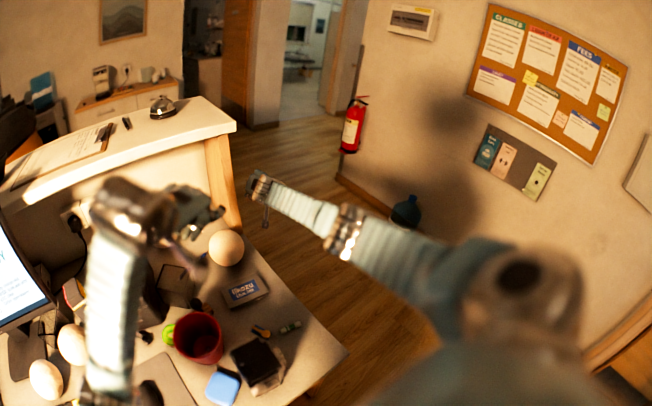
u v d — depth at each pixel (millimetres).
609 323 862
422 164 1771
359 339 1263
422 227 1950
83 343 300
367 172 2194
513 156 1231
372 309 1433
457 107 1427
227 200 702
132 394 185
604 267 905
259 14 2307
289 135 3244
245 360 356
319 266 1644
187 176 743
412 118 1699
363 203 2284
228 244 620
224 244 616
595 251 952
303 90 5447
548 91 955
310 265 1638
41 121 964
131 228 171
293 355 502
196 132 528
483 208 1516
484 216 1526
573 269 106
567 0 626
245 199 2068
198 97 740
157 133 491
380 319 1383
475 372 60
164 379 370
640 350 528
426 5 1266
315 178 2493
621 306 789
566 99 890
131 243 174
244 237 766
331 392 1001
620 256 804
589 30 615
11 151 471
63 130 1261
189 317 438
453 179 1624
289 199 534
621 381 604
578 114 857
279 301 612
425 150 1714
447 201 1713
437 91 1485
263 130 3274
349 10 3114
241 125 3333
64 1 700
